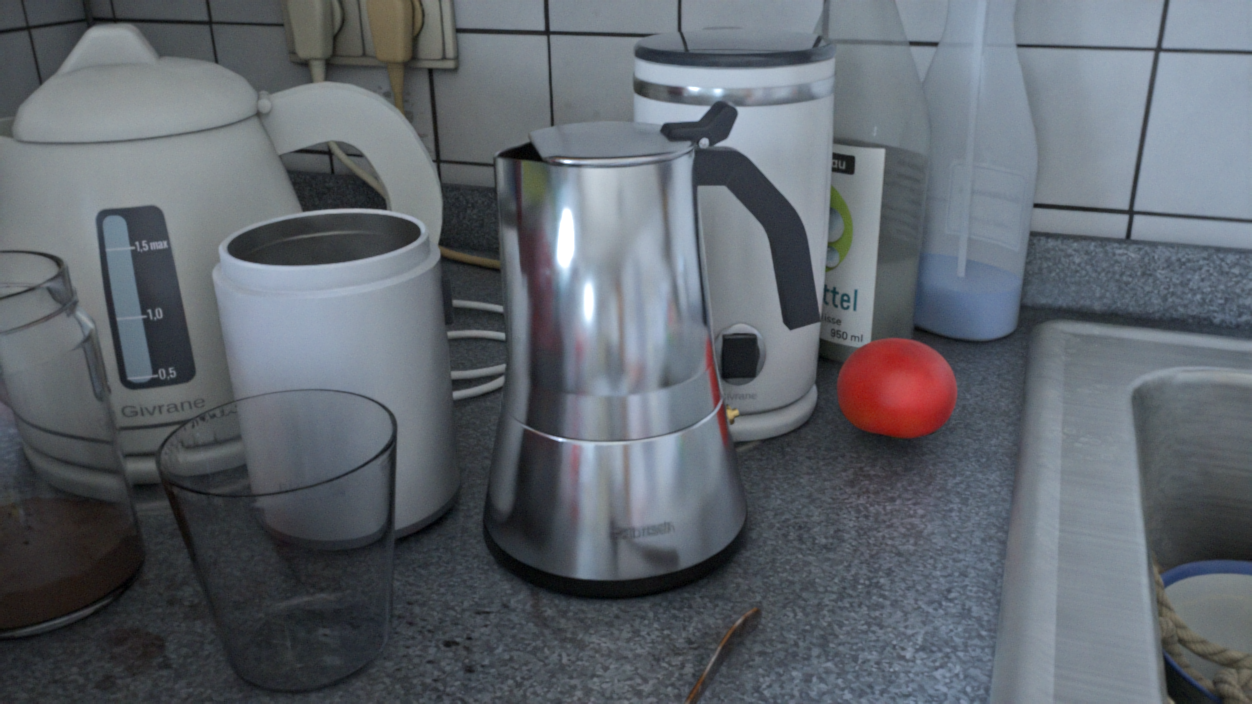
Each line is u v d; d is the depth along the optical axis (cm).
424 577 45.0
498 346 67.8
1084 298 71.3
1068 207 71.8
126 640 41.6
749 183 43.2
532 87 82.2
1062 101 69.4
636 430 41.6
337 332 42.5
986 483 51.3
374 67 86.4
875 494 50.5
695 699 36.5
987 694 37.9
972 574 44.6
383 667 39.8
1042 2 67.8
